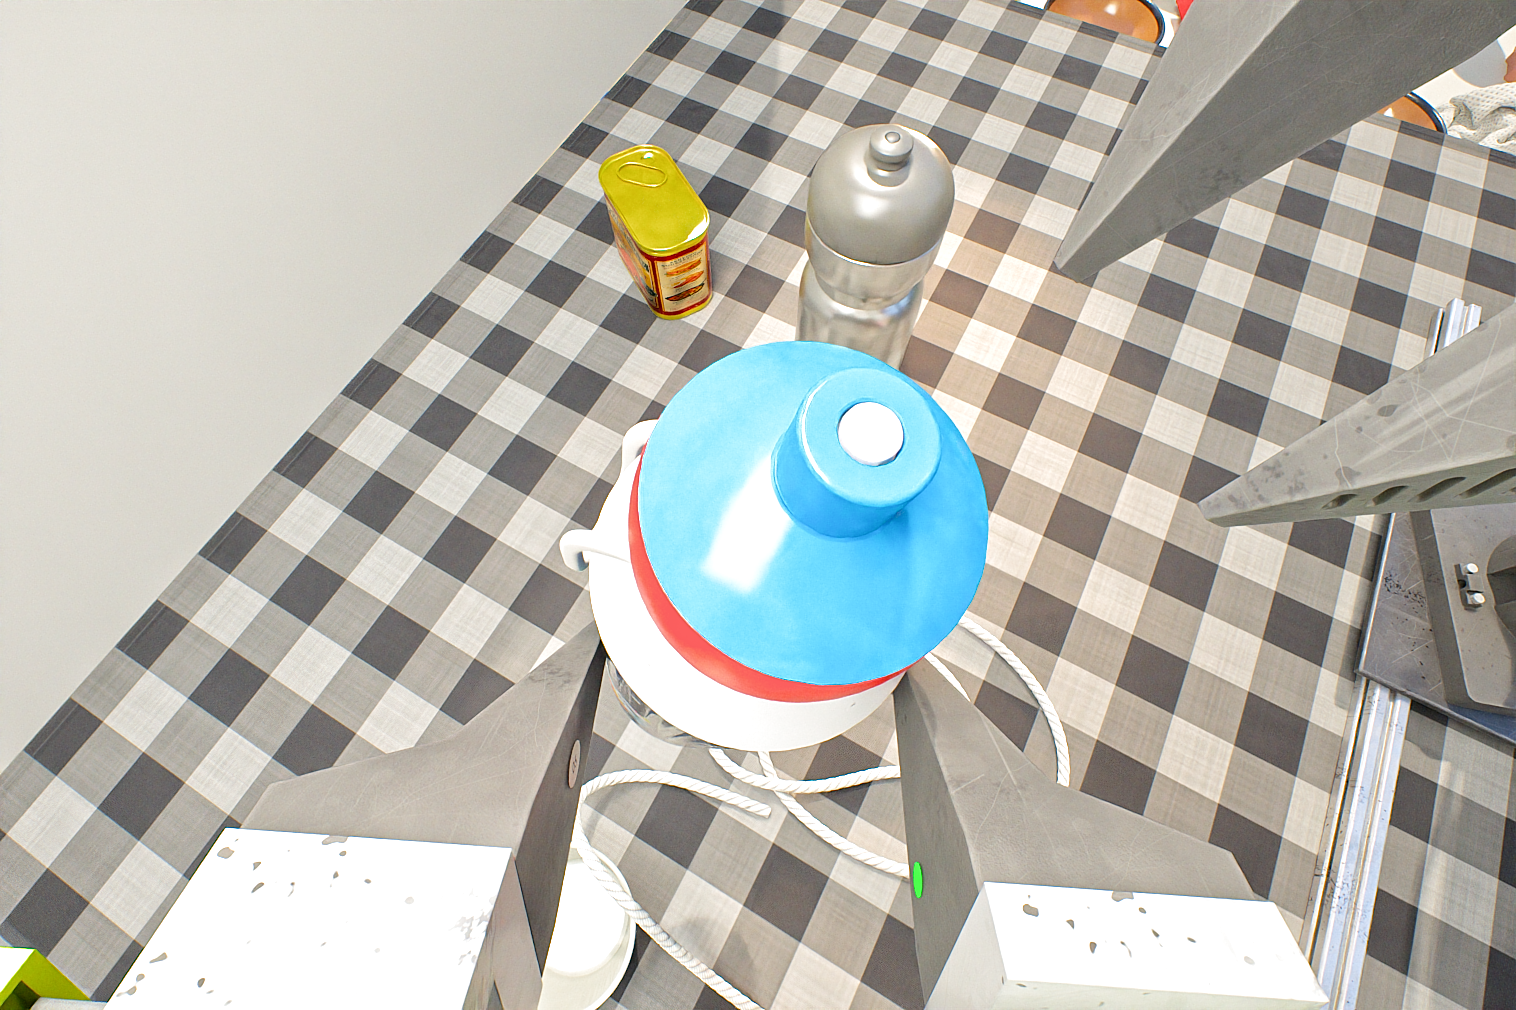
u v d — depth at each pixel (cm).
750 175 63.6
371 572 49.5
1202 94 9.6
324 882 8.7
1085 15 90.9
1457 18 9.1
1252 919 8.9
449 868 8.9
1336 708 44.7
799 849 42.1
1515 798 42.4
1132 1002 8.4
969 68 68.6
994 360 55.4
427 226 55.7
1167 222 11.2
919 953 11.7
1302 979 8.4
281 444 52.5
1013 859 9.6
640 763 44.2
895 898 41.0
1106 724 44.6
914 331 56.6
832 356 10.3
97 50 33.1
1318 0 8.6
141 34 34.3
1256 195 61.6
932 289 58.2
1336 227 60.0
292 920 8.3
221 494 49.9
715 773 43.9
